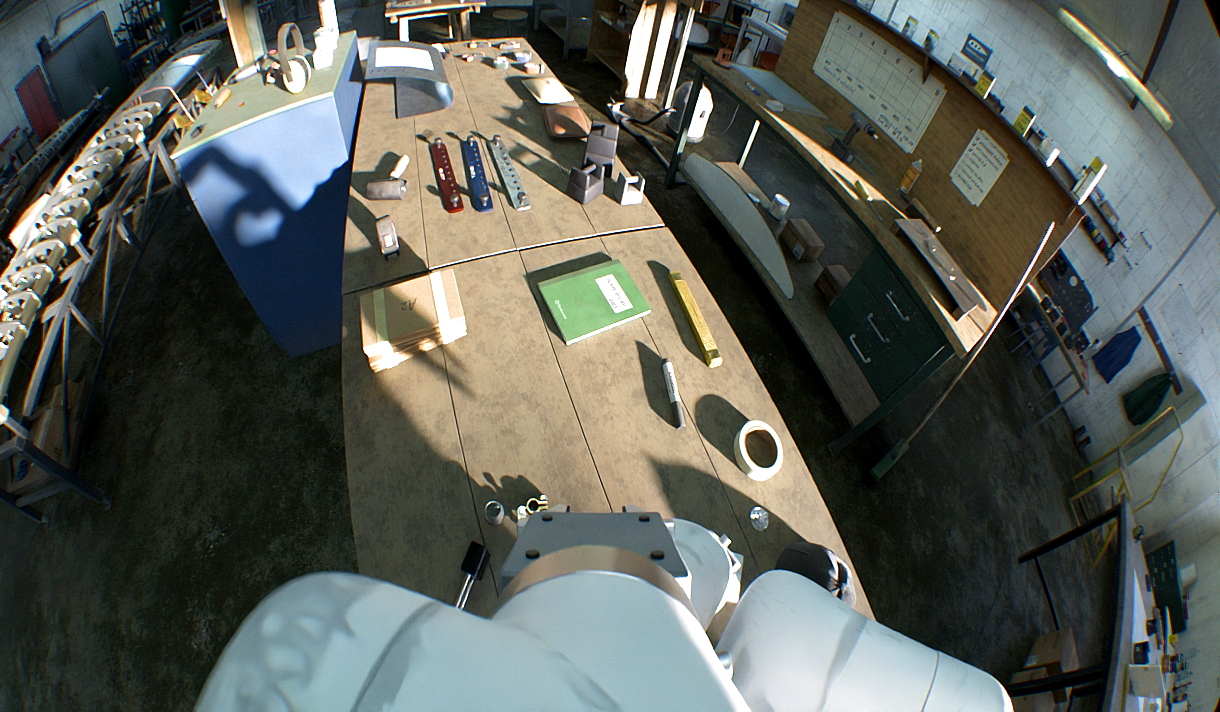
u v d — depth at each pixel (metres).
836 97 1.756
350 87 1.071
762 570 0.579
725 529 0.610
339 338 1.534
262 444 1.251
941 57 3.143
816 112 1.807
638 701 0.051
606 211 0.988
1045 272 1.848
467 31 2.547
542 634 0.068
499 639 0.062
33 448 0.445
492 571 0.526
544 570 0.104
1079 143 1.716
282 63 0.716
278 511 1.145
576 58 3.806
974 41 2.585
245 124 0.739
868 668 0.138
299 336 1.408
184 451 1.127
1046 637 1.054
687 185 2.631
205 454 1.155
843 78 1.663
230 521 1.066
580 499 0.603
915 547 1.455
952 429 1.912
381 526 0.525
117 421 1.054
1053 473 1.924
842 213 3.007
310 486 1.225
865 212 1.234
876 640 0.149
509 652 0.058
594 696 0.051
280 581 1.025
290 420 1.332
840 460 1.657
